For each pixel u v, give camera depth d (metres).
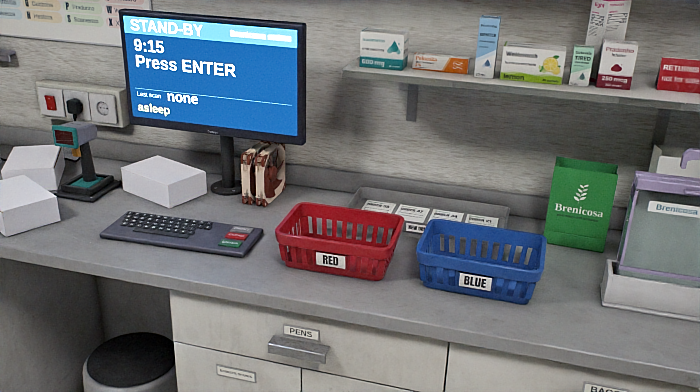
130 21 1.737
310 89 1.865
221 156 1.889
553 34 1.642
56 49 2.039
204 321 1.537
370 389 1.481
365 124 1.859
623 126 1.677
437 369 1.414
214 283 1.470
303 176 1.953
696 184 1.316
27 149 1.983
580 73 1.474
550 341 1.313
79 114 2.043
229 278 1.491
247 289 1.452
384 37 1.547
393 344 1.421
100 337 2.395
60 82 2.055
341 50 1.800
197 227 1.672
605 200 1.598
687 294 1.380
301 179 1.958
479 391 1.406
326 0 1.762
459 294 1.458
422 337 1.395
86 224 1.707
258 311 1.485
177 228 1.663
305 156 1.945
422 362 1.418
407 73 1.544
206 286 1.473
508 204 1.816
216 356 1.567
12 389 1.998
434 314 1.386
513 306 1.421
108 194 1.875
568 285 1.505
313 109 1.885
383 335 1.419
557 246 1.672
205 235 1.641
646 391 1.303
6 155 2.119
